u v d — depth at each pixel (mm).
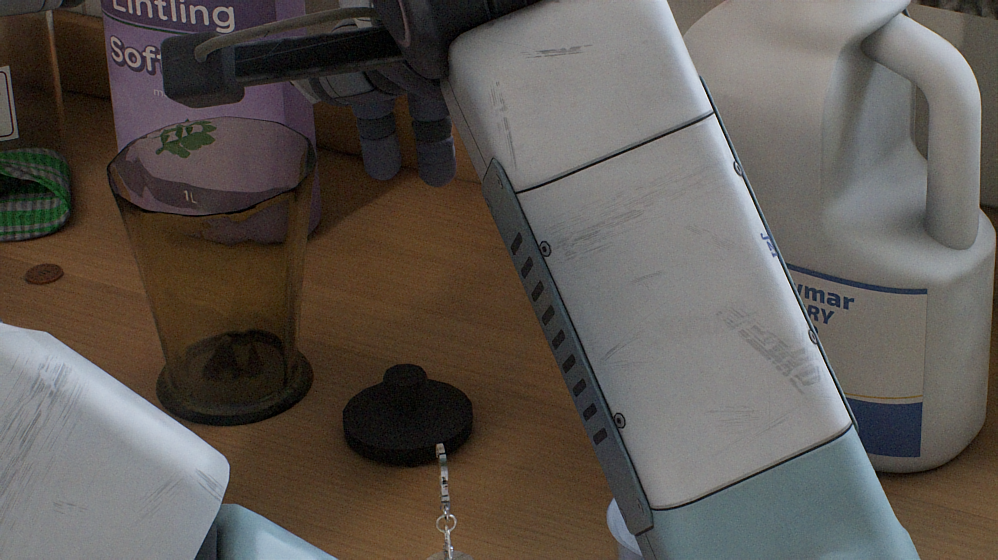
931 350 1185
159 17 1355
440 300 1368
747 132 1171
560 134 697
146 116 1391
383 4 722
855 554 686
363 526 1197
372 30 785
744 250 699
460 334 1339
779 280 701
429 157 962
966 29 1294
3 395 512
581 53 701
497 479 1227
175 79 747
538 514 1202
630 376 690
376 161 956
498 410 1278
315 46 774
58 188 1442
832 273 1179
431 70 721
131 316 1362
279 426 1270
